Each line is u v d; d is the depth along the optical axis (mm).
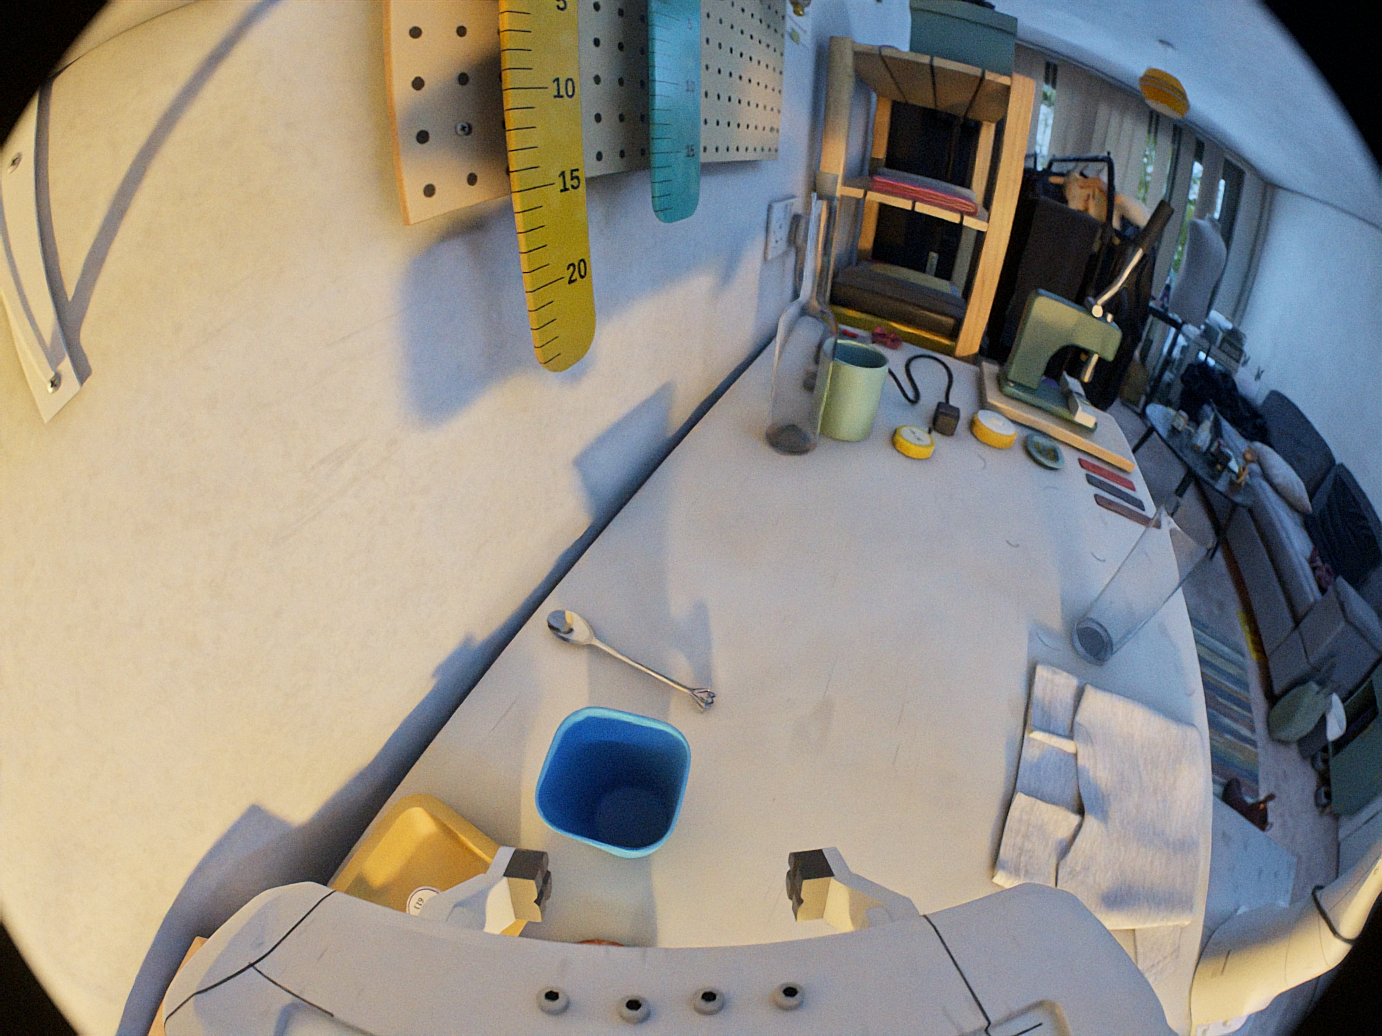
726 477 498
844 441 549
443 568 293
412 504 252
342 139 124
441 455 262
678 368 513
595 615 379
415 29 102
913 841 253
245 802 168
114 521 93
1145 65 908
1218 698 950
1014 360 599
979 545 436
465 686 349
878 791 280
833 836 261
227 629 155
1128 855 203
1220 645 1097
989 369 684
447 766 285
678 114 244
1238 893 181
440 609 301
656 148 242
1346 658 491
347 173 136
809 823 268
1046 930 63
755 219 554
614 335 381
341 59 97
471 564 318
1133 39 727
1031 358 582
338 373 180
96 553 86
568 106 171
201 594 140
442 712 329
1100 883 196
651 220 359
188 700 135
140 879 86
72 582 75
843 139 607
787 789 285
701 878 245
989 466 529
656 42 191
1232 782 697
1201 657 1078
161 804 113
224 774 155
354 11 83
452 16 110
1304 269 879
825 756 300
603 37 186
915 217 1385
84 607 81
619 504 498
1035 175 1026
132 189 53
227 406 133
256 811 175
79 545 78
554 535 405
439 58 121
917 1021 51
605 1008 61
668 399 518
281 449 165
